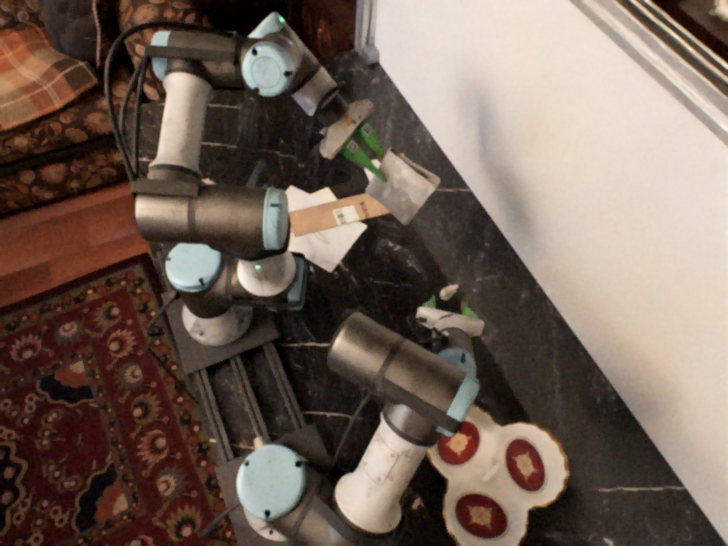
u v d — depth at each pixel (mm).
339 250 1086
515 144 973
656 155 693
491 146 1049
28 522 1472
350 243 1096
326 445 882
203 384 910
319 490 633
